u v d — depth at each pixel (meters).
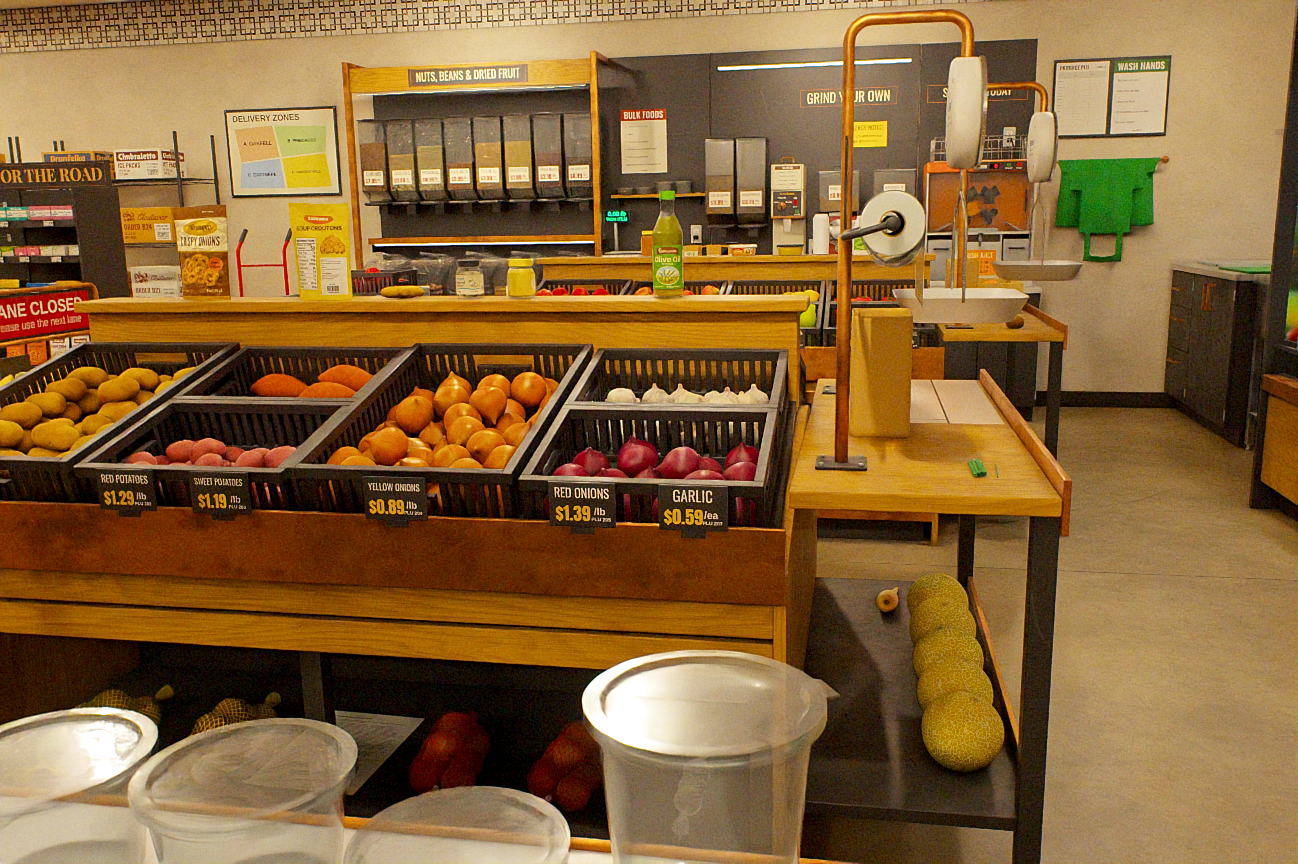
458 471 1.790
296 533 1.859
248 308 2.463
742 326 2.283
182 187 7.802
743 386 2.269
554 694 2.561
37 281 6.617
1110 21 6.481
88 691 2.594
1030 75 6.618
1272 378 4.335
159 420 2.136
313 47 7.420
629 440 1.976
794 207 6.542
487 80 6.897
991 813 1.828
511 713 2.466
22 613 2.030
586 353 2.250
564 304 2.324
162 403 2.187
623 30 7.015
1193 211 6.600
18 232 6.575
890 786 1.920
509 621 1.846
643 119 7.083
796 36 6.826
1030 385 6.381
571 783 2.037
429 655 1.887
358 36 7.347
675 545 1.736
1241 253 6.596
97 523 1.930
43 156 7.487
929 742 1.961
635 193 7.187
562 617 1.826
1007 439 2.119
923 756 2.024
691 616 1.782
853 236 1.692
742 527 1.715
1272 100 6.403
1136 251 6.703
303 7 7.366
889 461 1.950
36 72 7.838
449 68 6.927
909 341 2.110
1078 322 6.848
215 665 2.742
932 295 2.787
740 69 6.909
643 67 7.018
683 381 2.329
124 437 2.035
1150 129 6.544
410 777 2.114
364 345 2.450
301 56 7.448
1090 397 6.916
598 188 6.885
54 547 1.957
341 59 7.400
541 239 7.140
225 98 7.609
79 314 6.016
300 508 1.876
